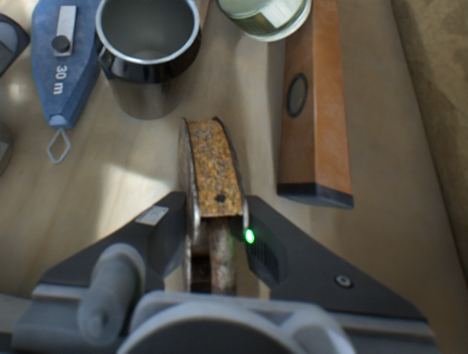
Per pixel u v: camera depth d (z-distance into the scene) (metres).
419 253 0.197
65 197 0.195
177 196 0.150
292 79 0.238
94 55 0.226
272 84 0.259
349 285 0.084
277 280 0.109
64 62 0.217
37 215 0.188
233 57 0.271
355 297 0.080
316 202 0.175
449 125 0.231
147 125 0.227
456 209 0.210
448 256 0.198
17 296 0.166
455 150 0.222
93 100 0.234
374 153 0.233
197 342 0.050
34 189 0.196
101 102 0.234
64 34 0.226
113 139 0.219
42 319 0.075
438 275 0.191
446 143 0.230
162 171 0.210
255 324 0.055
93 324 0.065
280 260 0.108
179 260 0.130
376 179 0.222
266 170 0.217
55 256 0.177
